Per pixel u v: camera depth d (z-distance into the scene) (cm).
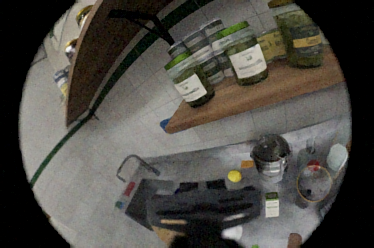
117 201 82.7
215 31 24.3
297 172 35.3
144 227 54.6
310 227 16.4
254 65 17.8
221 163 65.3
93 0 24.4
